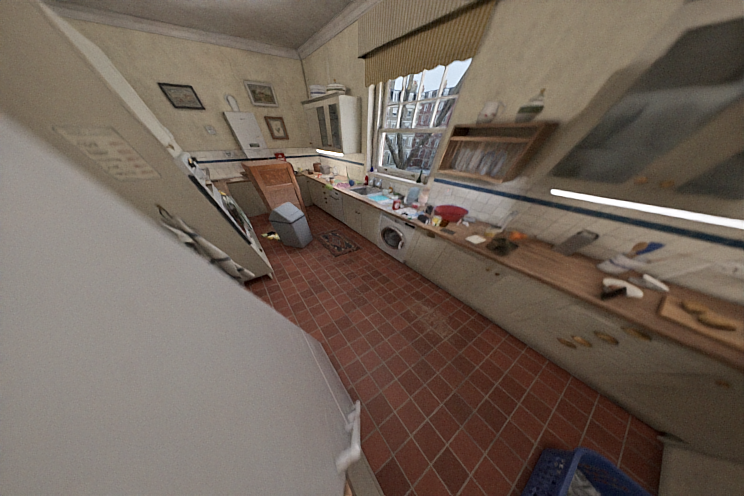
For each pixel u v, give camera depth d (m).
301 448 0.279
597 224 1.092
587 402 1.132
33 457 0.080
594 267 1.098
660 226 0.920
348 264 2.299
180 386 0.161
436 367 1.297
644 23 0.714
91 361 0.116
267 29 1.931
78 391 0.103
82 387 0.106
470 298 1.606
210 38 2.034
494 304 1.424
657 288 0.948
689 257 0.901
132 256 0.199
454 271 1.590
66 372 0.104
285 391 0.345
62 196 0.166
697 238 0.857
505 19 0.975
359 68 1.859
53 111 0.669
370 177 2.668
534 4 0.883
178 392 0.156
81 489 0.086
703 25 0.534
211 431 0.162
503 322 1.445
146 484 0.106
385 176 2.403
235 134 2.603
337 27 1.797
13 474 0.074
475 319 1.631
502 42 1.024
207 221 1.237
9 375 0.086
